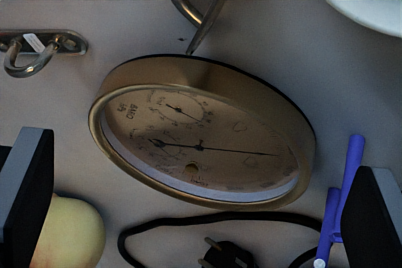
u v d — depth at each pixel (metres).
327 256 0.346
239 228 0.463
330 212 0.360
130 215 0.505
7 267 0.116
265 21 0.265
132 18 0.289
